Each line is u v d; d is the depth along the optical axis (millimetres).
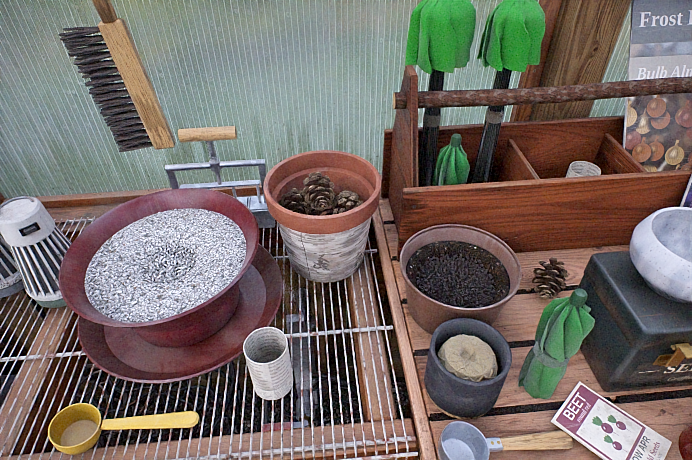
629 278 576
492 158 819
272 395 603
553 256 795
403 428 581
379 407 613
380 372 651
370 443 571
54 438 555
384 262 791
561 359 541
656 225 583
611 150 850
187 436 1392
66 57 779
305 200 712
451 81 870
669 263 503
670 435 564
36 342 698
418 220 730
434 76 716
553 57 814
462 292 660
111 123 769
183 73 814
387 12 777
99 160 913
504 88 735
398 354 1470
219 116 874
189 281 622
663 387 607
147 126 779
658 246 513
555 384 578
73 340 739
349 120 904
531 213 742
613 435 557
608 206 747
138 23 754
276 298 705
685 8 804
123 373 614
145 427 569
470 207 722
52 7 727
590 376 625
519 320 696
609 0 730
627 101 823
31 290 710
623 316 551
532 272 768
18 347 1304
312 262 723
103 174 935
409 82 657
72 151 895
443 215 728
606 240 800
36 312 1087
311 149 940
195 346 667
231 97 852
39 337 704
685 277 495
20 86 804
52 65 786
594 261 602
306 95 862
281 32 783
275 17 767
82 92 821
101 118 856
